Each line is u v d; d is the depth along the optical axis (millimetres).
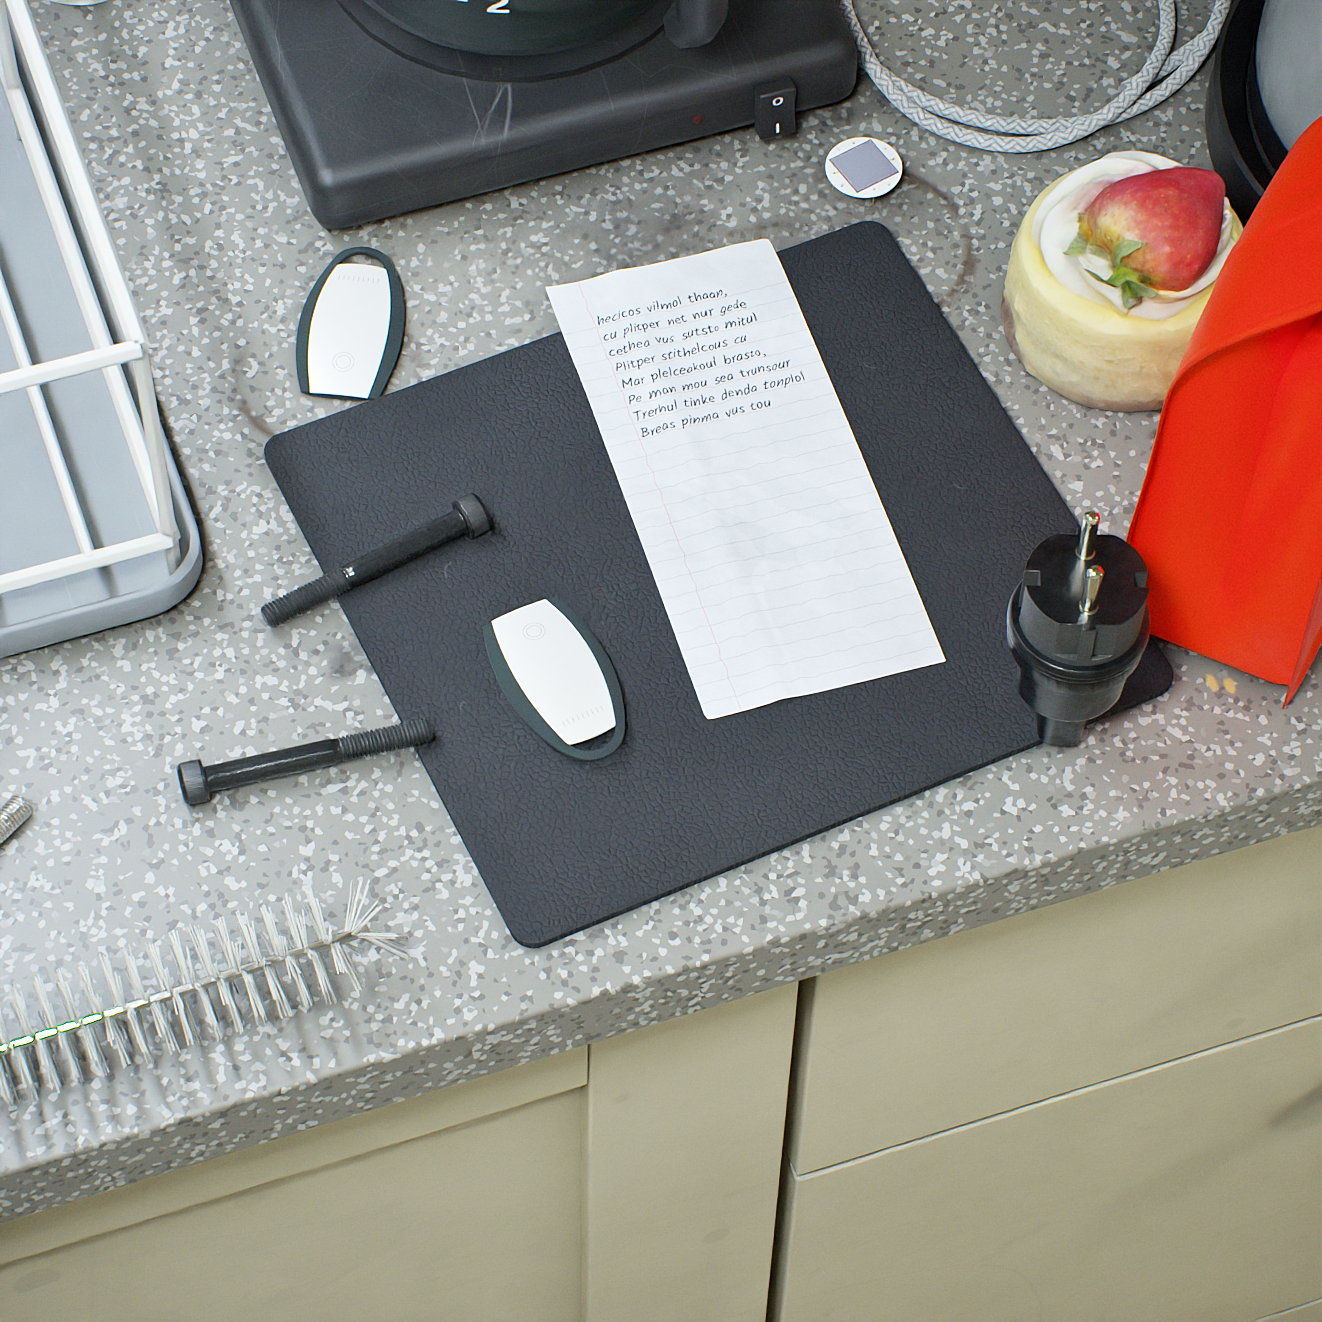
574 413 1243
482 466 1231
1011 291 1253
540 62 1279
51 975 1134
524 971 1138
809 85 1295
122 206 1290
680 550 1215
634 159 1306
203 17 1336
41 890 1149
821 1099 1304
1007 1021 1303
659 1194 1323
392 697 1184
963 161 1308
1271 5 1270
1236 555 1158
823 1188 1367
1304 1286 1622
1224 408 1106
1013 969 1271
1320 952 1343
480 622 1199
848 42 1293
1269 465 1123
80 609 1181
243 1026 1126
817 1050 1271
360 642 1196
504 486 1227
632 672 1190
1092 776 1178
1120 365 1233
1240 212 1291
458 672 1189
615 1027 1156
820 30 1293
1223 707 1192
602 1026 1152
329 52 1284
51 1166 1106
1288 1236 1566
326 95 1274
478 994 1133
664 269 1276
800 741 1178
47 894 1149
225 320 1266
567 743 1170
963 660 1195
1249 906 1292
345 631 1201
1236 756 1183
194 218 1288
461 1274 1342
